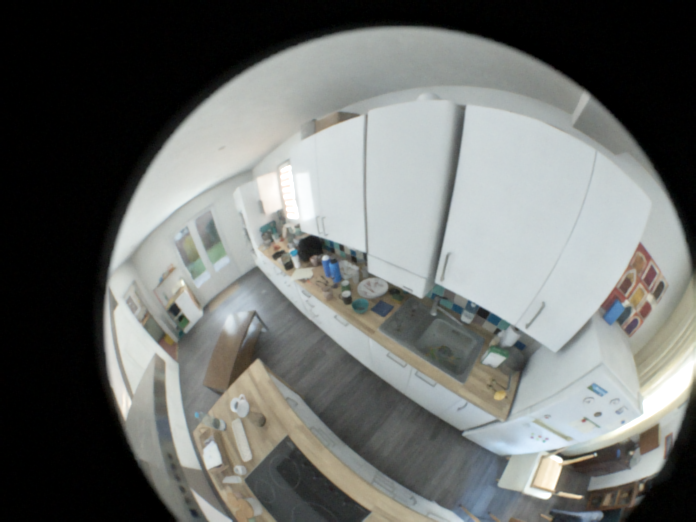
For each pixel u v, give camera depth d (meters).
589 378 0.370
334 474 0.625
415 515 0.504
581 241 0.338
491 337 1.262
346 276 1.558
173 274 1.284
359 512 0.495
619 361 0.324
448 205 0.669
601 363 0.337
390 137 0.458
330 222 1.104
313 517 0.421
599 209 0.211
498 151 0.330
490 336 1.267
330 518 0.441
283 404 0.828
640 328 0.328
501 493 1.035
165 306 1.250
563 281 0.477
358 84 0.260
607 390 0.295
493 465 1.279
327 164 0.738
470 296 0.838
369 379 1.908
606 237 0.244
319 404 1.654
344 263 1.751
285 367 1.877
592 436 0.405
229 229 2.262
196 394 1.241
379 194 0.713
